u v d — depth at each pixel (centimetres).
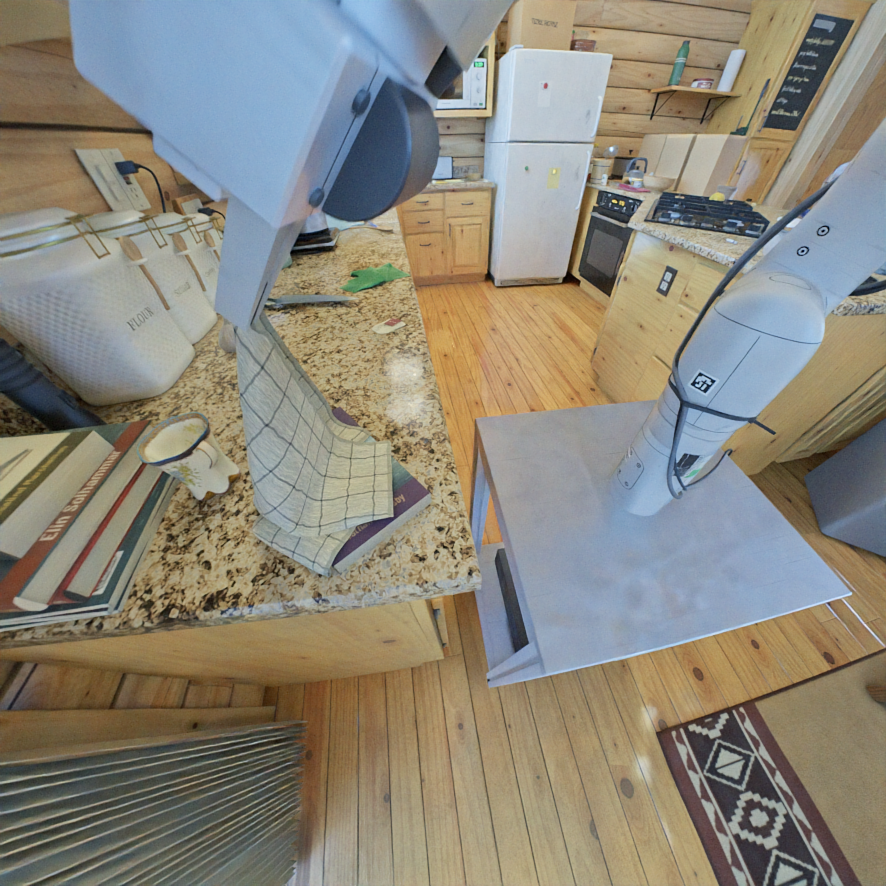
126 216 41.0
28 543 20.0
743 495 45.5
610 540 41.7
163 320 43.6
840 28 186.9
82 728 37.5
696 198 153.1
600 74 187.4
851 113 213.2
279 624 33.4
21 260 28.4
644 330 136.3
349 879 61.7
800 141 240.4
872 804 63.2
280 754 66.4
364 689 88.7
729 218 115.1
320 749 78.6
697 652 90.8
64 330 33.3
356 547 24.7
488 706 85.0
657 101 251.7
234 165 6.5
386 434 35.8
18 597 17.7
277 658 50.4
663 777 71.5
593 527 43.2
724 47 226.9
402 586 24.1
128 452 27.4
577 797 70.3
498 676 69.9
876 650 86.1
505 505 46.3
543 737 79.3
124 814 31.9
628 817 67.0
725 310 24.0
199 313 54.8
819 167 242.1
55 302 31.0
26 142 40.7
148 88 5.5
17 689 33.9
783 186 261.3
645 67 233.7
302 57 5.0
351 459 30.7
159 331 42.6
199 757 48.3
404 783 73.6
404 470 30.0
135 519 27.0
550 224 260.3
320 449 26.9
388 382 42.7
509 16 185.1
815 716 76.3
